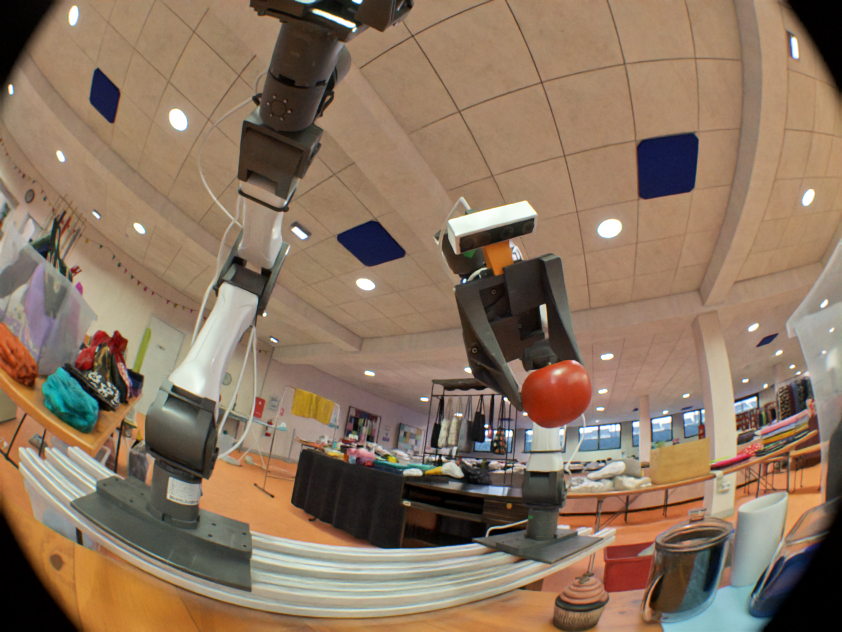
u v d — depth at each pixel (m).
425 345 4.812
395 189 2.130
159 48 1.079
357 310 4.628
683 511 2.301
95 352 0.708
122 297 3.993
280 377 7.470
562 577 1.437
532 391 0.221
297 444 7.462
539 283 0.292
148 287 4.594
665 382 6.088
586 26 1.019
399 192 2.151
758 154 0.889
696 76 0.918
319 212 2.801
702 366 2.508
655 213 2.037
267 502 2.597
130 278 4.197
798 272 1.512
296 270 3.835
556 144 1.801
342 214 2.795
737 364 4.616
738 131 1.016
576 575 1.419
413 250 3.146
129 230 3.377
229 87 1.580
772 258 1.740
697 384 6.172
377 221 2.827
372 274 3.667
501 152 1.970
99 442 0.287
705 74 0.861
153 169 2.256
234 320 0.345
